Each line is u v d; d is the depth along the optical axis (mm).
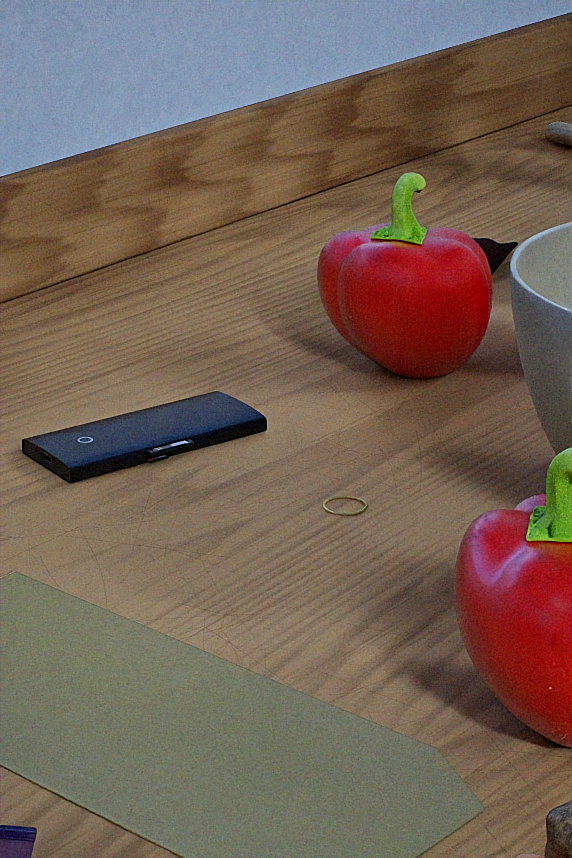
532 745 777
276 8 1411
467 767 763
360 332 1094
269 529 949
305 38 1442
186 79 1357
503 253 1300
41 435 1026
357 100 1452
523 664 742
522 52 1600
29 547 931
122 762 763
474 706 803
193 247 1334
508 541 761
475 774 758
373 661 836
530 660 740
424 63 1505
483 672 763
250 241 1346
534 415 1075
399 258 1070
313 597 887
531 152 1548
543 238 951
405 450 1033
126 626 860
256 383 1115
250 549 929
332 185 1453
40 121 1264
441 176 1487
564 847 529
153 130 1344
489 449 1034
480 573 756
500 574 750
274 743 775
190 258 1313
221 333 1187
